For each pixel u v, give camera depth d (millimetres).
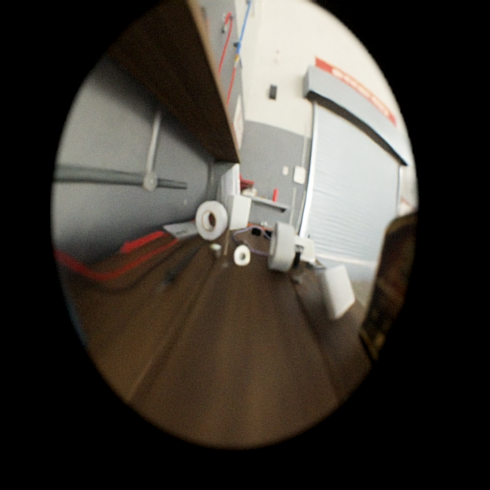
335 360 66
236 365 72
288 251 201
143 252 174
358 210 1666
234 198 434
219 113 238
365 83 1302
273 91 1644
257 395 52
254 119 1848
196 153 499
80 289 60
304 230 1827
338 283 142
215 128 312
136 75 118
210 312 119
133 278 118
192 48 94
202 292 144
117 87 114
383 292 64
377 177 1520
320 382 53
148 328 76
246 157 1935
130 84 137
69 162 72
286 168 1843
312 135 1705
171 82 149
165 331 81
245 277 197
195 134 371
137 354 53
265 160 1898
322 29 1286
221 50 445
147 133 222
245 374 66
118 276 107
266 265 251
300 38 1457
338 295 129
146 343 64
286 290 178
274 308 140
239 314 124
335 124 1607
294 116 1742
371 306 75
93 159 113
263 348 89
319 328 106
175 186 363
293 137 1789
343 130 1589
